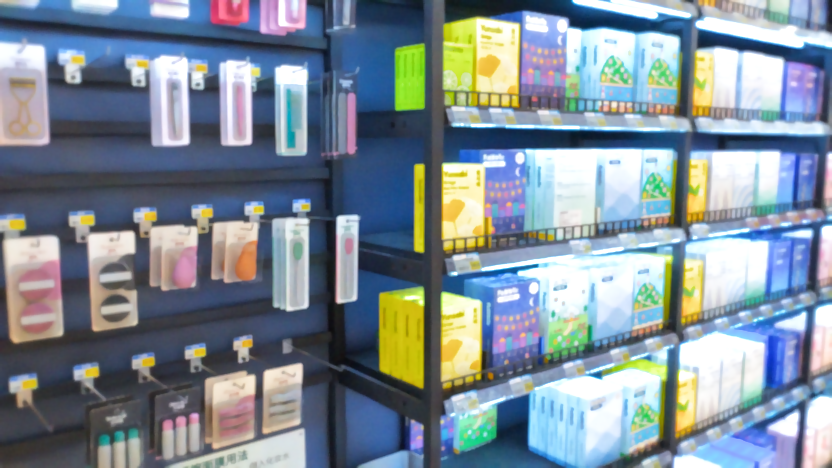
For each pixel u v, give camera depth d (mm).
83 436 1389
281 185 1622
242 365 1608
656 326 1979
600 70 1765
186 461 1546
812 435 2749
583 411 1866
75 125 1321
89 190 1367
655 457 1996
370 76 1742
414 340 1540
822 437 2811
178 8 1220
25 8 1251
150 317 1467
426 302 1426
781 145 3124
